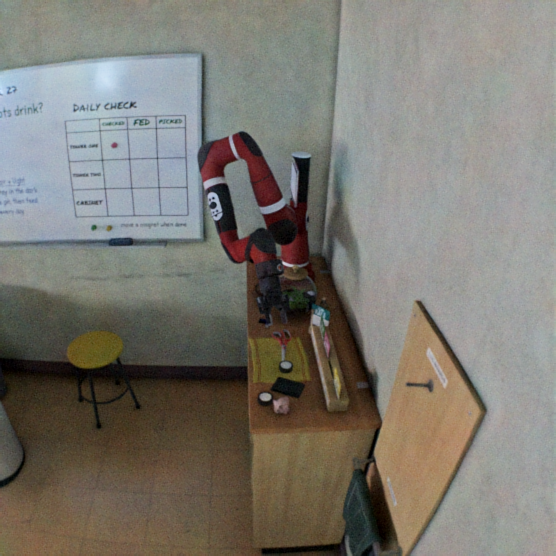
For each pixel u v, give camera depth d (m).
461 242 0.841
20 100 1.867
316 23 1.838
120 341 2.369
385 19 1.219
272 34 1.854
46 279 2.383
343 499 1.522
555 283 0.545
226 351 2.713
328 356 1.544
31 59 1.787
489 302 0.732
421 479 0.945
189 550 1.726
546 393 0.552
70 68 1.827
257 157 1.636
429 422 0.930
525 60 0.569
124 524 1.808
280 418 1.324
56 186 2.110
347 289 1.830
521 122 0.607
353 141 1.700
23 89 1.842
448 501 0.828
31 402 2.450
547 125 0.541
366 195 1.536
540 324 0.579
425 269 1.027
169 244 2.339
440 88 0.894
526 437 0.589
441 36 0.856
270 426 1.292
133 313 2.535
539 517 0.519
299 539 1.663
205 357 2.726
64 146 2.013
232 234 1.651
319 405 1.381
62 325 2.544
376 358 1.412
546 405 0.549
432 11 0.883
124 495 1.958
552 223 0.550
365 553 1.186
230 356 2.734
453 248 0.878
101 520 1.807
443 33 0.844
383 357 1.340
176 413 2.508
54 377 2.682
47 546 1.621
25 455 2.081
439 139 0.923
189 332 2.626
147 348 2.665
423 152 1.018
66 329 2.561
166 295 2.491
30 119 1.922
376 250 1.427
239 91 1.978
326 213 2.290
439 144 0.925
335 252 2.071
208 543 1.768
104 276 2.403
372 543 1.043
